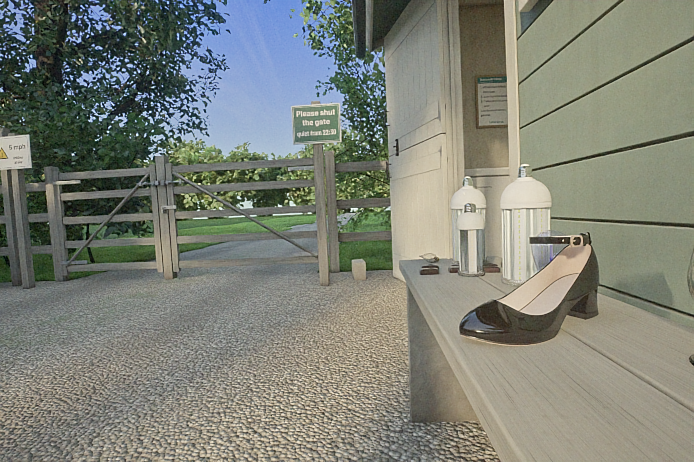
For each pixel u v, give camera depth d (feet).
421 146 7.877
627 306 1.696
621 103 2.169
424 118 7.616
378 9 9.285
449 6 6.784
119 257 17.776
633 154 2.103
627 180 2.166
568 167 2.819
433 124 7.267
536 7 3.172
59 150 11.946
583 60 2.535
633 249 2.132
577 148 2.669
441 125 6.956
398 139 9.161
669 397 0.904
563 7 2.739
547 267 1.641
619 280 2.268
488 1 9.788
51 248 12.154
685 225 1.811
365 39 10.134
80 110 12.347
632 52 2.052
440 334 1.550
